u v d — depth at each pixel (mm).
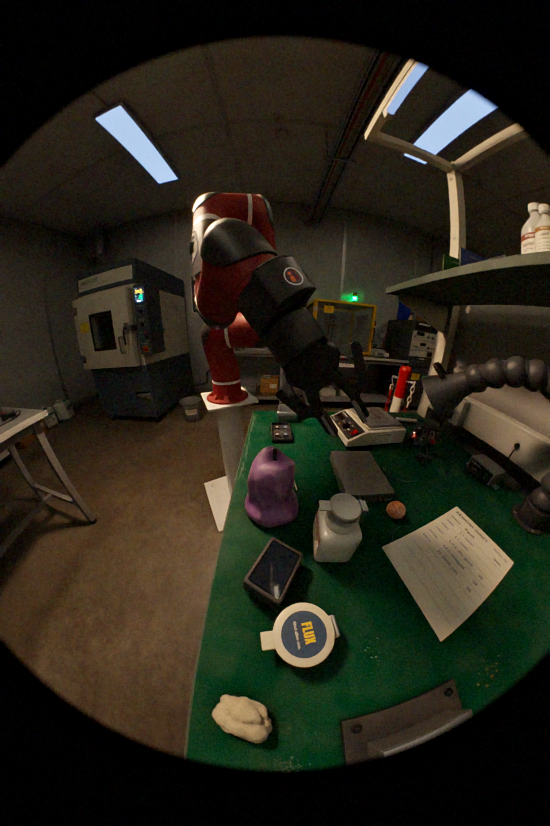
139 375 1747
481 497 269
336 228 2081
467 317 462
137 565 648
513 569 123
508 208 768
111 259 2022
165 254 2144
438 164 271
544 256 83
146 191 1330
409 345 2146
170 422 2049
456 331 518
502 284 201
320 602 162
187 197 1641
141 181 1141
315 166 1227
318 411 243
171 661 317
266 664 100
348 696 63
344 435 475
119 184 1055
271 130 789
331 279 2386
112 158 674
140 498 1035
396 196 1451
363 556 212
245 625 137
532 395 270
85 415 2070
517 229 959
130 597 502
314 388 236
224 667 93
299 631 119
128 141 556
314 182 1486
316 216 2010
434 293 393
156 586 583
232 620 141
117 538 747
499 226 1125
